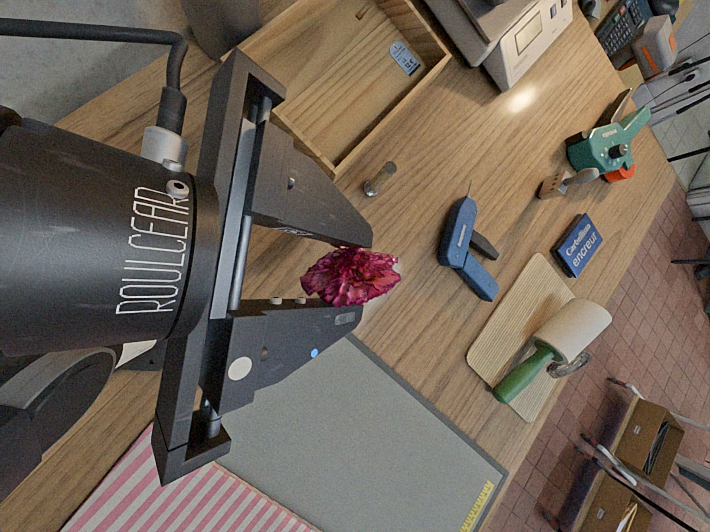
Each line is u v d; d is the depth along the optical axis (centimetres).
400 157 33.1
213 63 26.5
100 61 25.6
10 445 10.1
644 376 190.6
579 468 165.4
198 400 25.0
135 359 20.6
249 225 8.8
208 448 7.9
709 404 218.1
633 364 187.0
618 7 65.9
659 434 157.1
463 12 31.8
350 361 29.7
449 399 34.2
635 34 48.8
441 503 32.9
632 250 48.0
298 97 28.4
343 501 28.9
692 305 215.0
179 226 5.6
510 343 37.3
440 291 34.3
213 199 6.6
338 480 28.8
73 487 21.9
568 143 41.9
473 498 34.5
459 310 35.2
